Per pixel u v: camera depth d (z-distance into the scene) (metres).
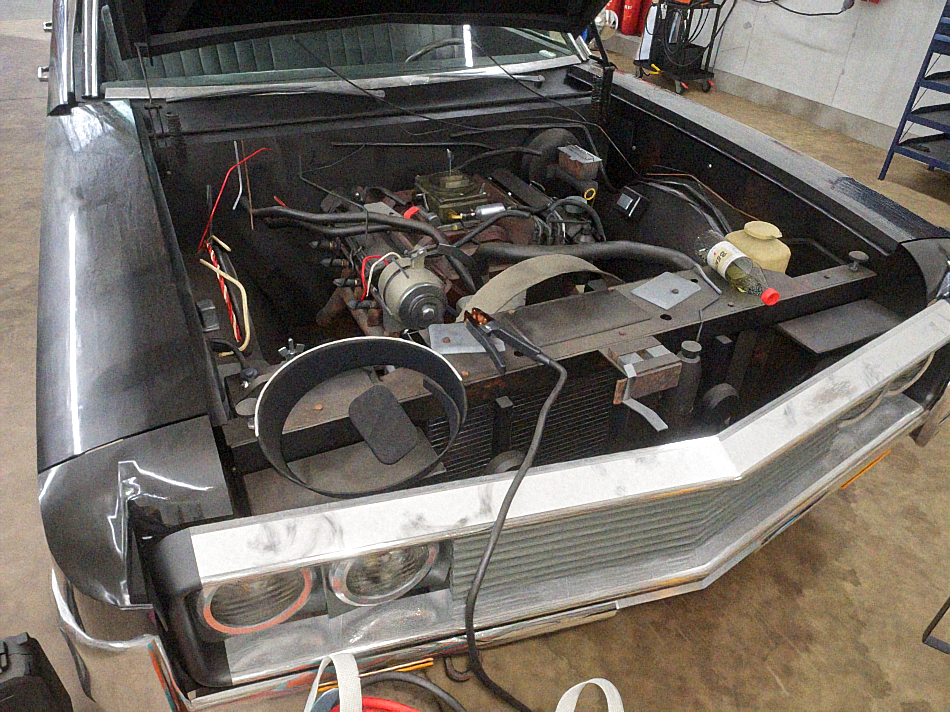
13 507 1.948
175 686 0.957
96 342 1.078
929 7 4.465
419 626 1.117
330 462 1.103
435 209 1.839
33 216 3.507
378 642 1.093
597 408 1.542
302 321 2.240
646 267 2.045
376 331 1.852
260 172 1.923
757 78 5.801
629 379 1.177
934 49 3.951
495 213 1.822
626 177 2.347
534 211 1.912
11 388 2.379
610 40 7.412
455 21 2.126
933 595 1.823
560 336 1.314
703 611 1.756
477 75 2.295
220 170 1.873
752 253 1.631
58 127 1.786
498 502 1.015
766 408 1.199
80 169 1.552
